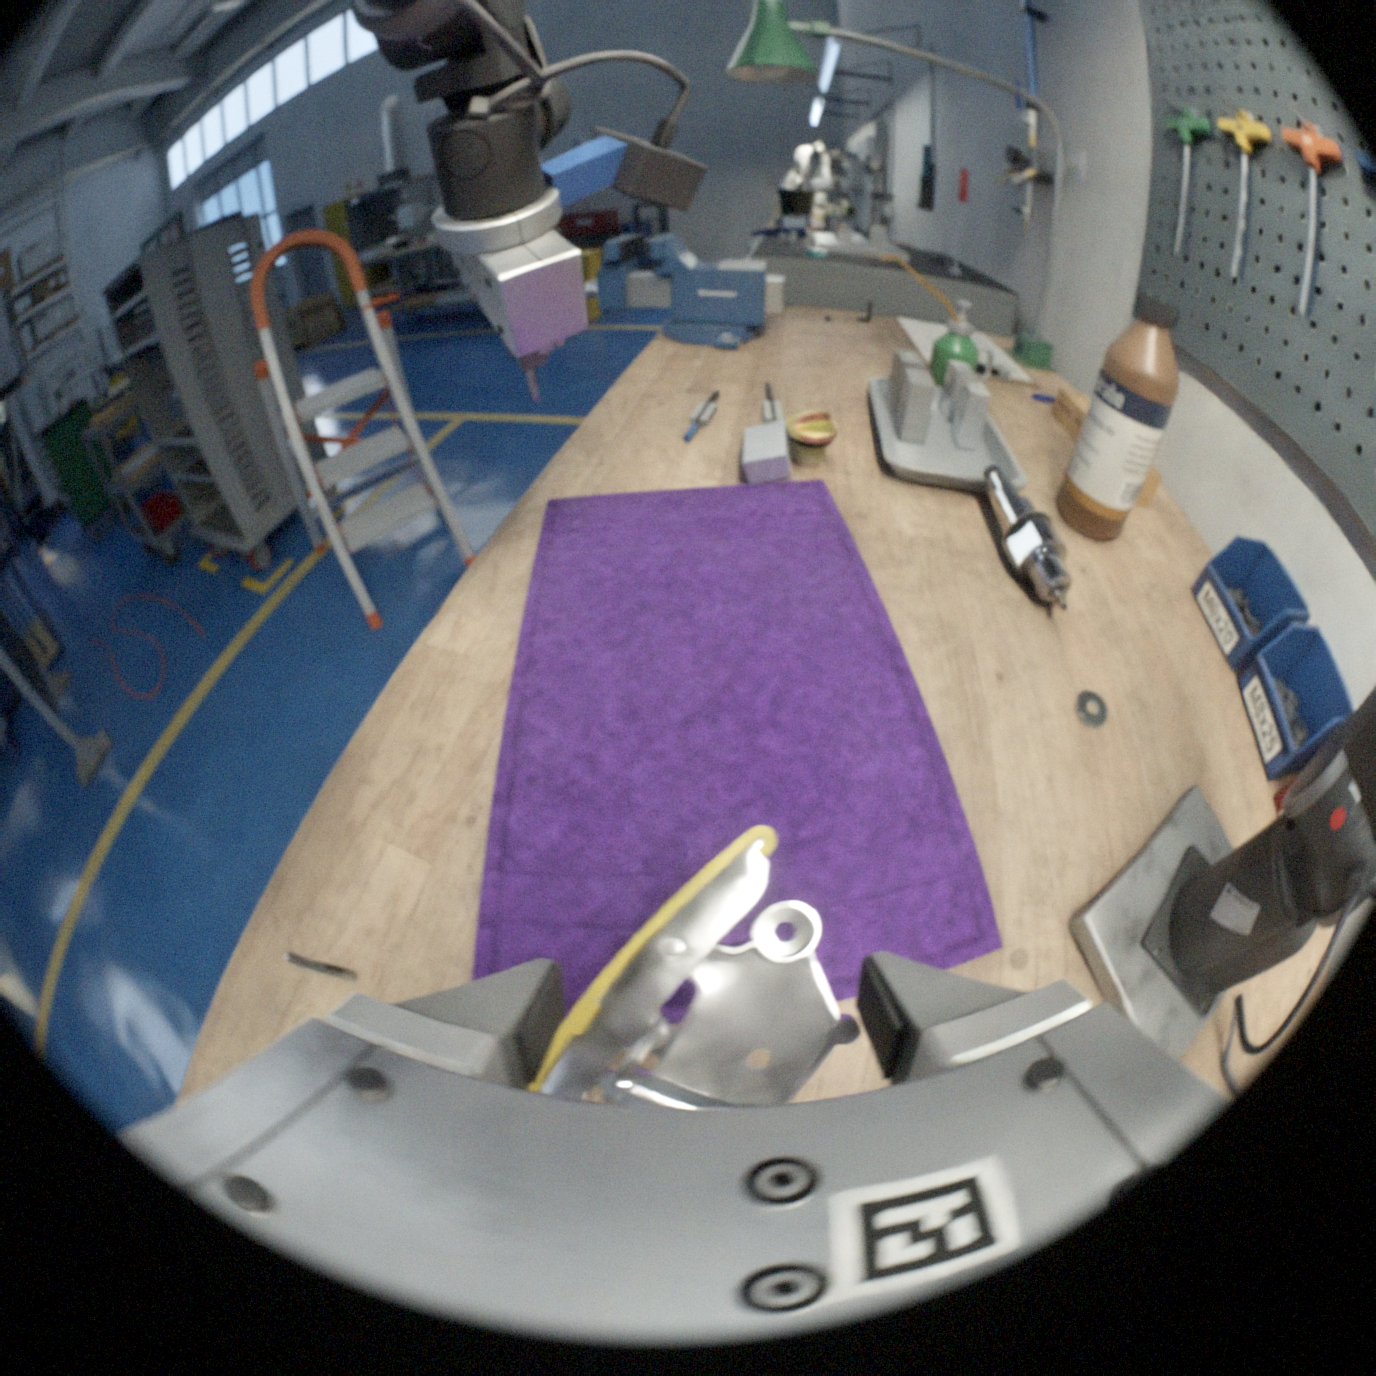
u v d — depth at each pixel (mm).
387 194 6026
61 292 3706
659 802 236
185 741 1096
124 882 631
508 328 234
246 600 1641
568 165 226
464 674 309
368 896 189
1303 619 161
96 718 1065
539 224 223
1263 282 195
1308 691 139
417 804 235
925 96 1400
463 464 2362
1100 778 203
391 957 164
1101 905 134
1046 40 465
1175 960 82
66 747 907
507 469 2293
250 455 1627
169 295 1067
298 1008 127
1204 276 303
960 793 222
